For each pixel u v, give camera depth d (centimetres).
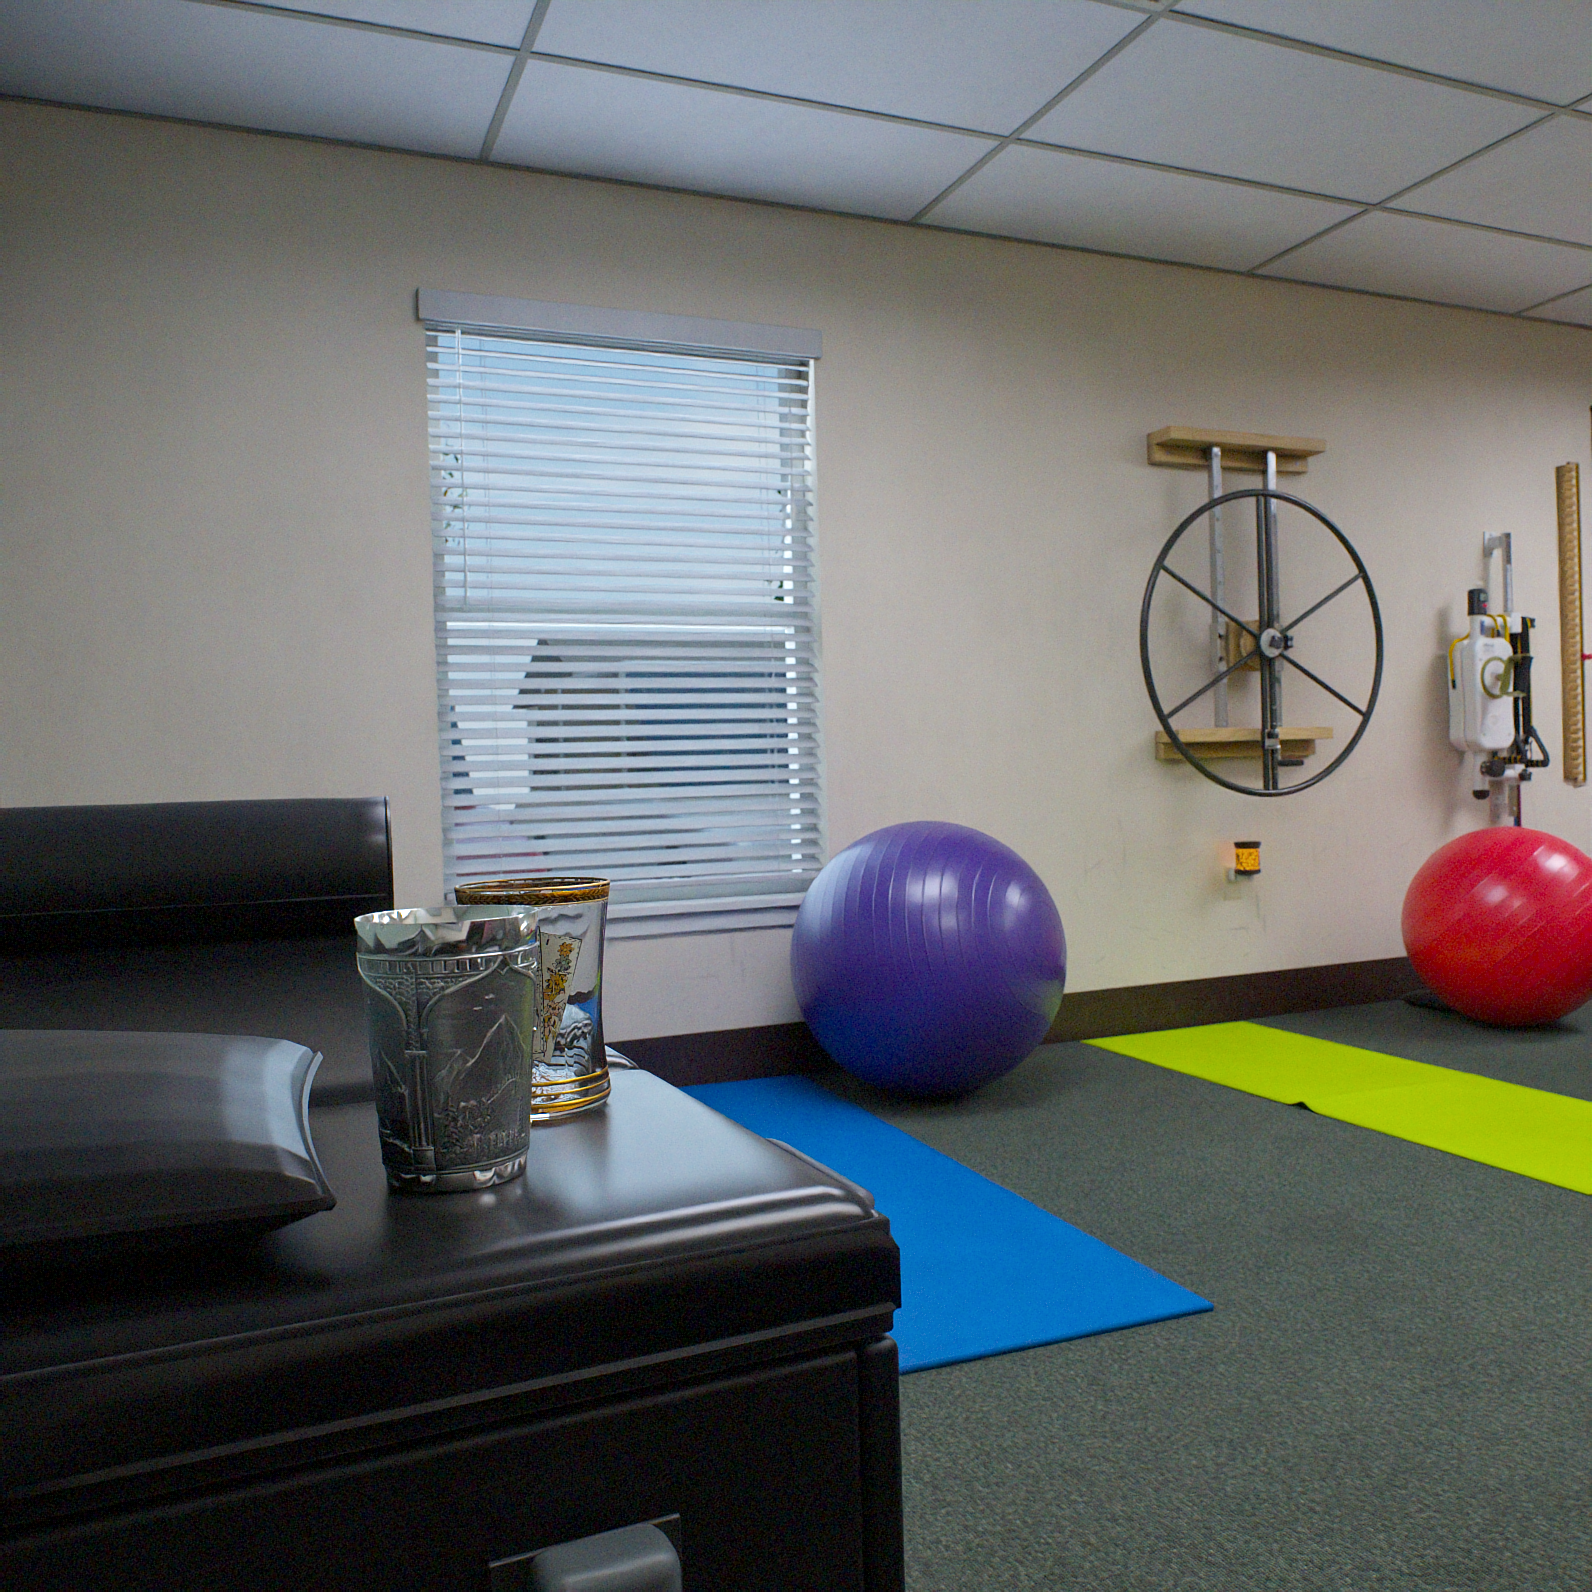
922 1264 225.8
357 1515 44.5
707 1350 49.4
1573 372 498.2
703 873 368.7
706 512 369.9
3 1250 42.7
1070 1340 196.2
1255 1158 283.9
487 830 347.8
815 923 332.3
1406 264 432.3
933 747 394.2
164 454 314.9
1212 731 418.6
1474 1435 164.2
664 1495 49.0
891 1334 197.9
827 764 381.1
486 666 347.3
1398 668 464.5
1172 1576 137.7
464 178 341.4
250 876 148.2
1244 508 438.3
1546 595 492.8
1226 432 420.4
